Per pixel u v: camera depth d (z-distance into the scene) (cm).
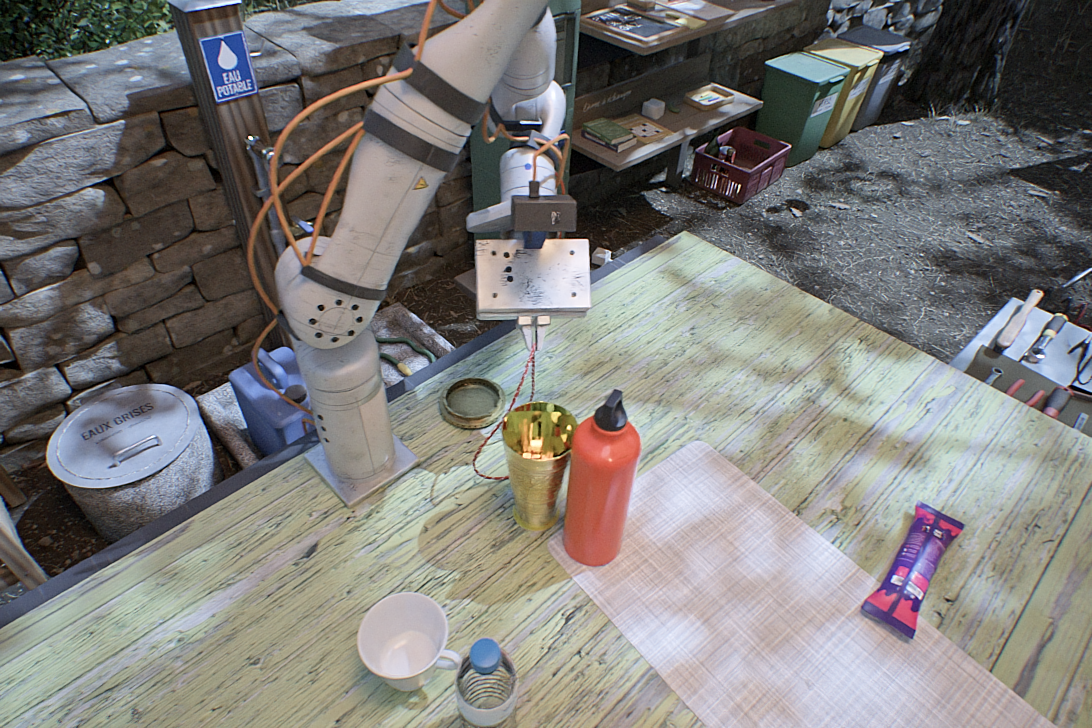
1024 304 159.6
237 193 187.4
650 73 275.6
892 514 91.9
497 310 83.5
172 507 176.1
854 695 74.3
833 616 80.8
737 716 72.3
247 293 221.5
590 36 231.3
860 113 380.4
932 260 295.9
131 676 73.2
